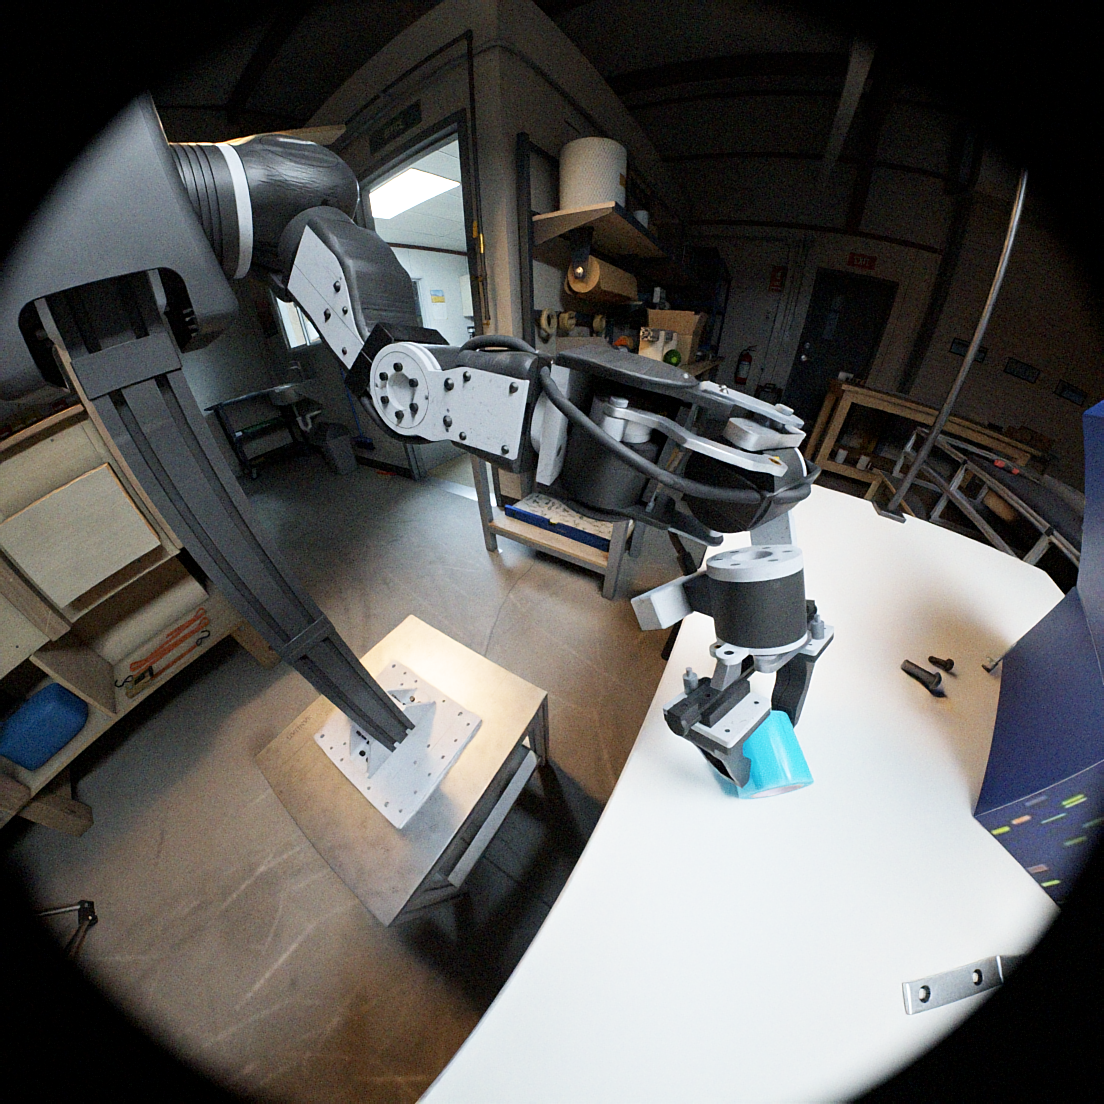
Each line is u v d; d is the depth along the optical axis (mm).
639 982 112
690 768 209
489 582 1506
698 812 185
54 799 421
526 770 741
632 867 162
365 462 2826
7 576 308
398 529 1910
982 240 1228
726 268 2425
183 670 1060
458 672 614
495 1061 81
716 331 3375
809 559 397
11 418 992
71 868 374
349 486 2490
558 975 118
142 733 809
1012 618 273
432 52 597
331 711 538
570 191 945
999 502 969
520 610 1360
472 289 1279
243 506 208
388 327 166
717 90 1618
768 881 144
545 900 598
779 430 135
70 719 488
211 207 101
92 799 567
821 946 107
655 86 1629
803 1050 64
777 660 153
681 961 118
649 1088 66
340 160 144
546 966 121
